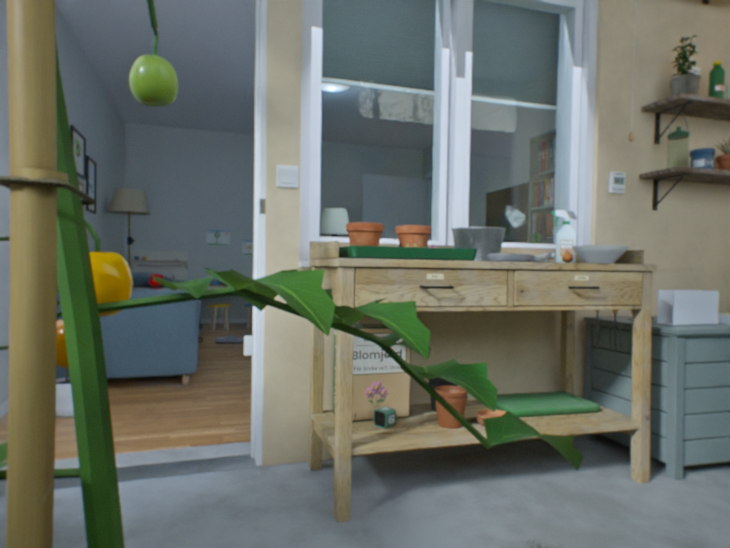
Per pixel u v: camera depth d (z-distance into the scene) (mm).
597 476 1973
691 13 2596
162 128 6579
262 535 1501
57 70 208
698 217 2637
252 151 6913
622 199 2497
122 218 6325
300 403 2047
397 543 1468
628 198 2507
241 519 1593
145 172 6528
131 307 223
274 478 1896
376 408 1889
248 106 5687
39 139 166
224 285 6347
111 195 5583
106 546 213
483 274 1710
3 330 2654
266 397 2007
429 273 1652
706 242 2655
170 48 4215
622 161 2492
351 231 1809
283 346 2023
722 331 2001
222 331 5994
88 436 211
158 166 6572
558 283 1798
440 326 2223
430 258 1683
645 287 1911
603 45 2446
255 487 1819
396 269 1618
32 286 166
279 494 1766
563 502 1748
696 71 2412
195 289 212
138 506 1674
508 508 1694
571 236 2216
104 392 216
